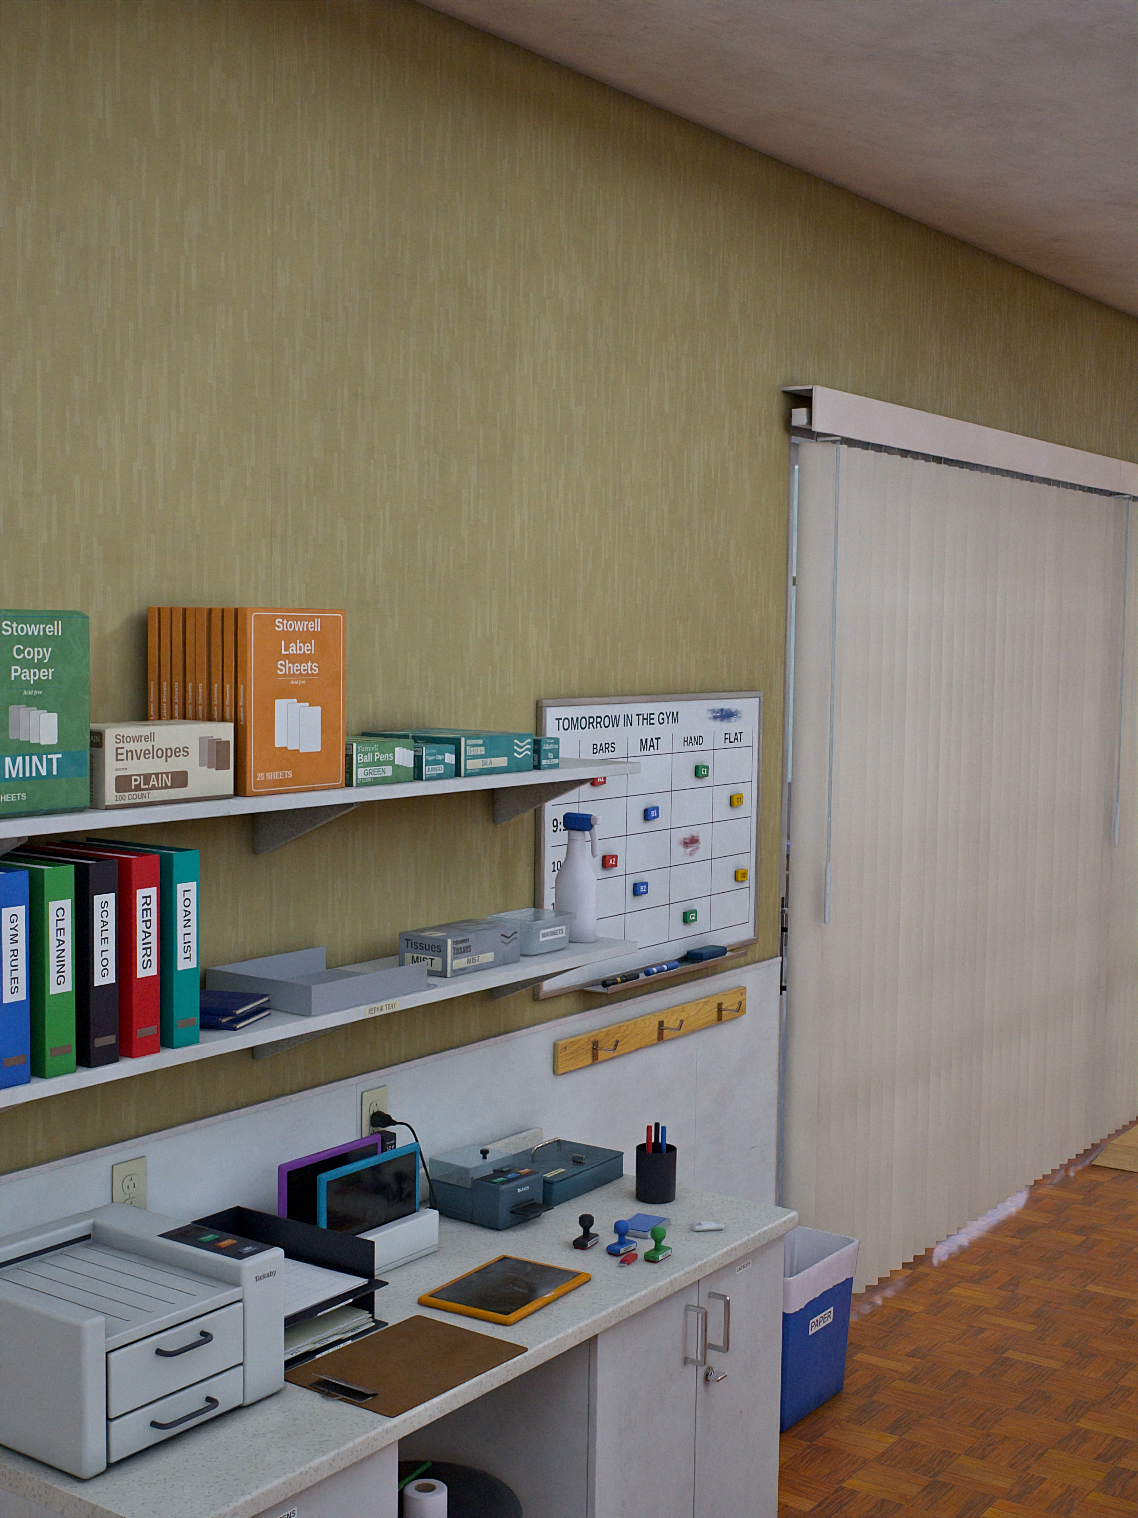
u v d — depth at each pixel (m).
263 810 2.841
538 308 3.794
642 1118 4.271
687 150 4.223
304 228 3.228
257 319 3.148
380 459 3.423
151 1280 2.608
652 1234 3.259
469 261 3.604
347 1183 3.127
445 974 3.313
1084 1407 4.484
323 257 3.271
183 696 2.914
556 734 3.905
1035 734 5.954
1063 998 6.276
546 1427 3.117
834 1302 4.471
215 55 3.037
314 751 2.961
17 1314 2.432
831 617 4.780
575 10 3.473
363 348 3.369
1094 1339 4.919
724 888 4.513
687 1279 3.221
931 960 5.364
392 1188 3.224
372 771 3.077
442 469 3.571
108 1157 2.967
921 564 5.156
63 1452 2.393
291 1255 3.051
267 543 3.196
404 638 3.506
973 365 5.590
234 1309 2.574
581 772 3.534
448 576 3.603
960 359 5.510
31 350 2.770
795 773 4.757
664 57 3.754
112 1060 2.634
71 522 2.849
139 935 2.663
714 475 4.395
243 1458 2.460
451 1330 2.913
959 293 5.480
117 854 2.714
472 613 3.671
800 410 4.605
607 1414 3.084
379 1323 2.936
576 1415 3.079
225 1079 3.183
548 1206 3.447
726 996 4.525
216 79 3.041
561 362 3.869
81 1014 2.608
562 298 3.860
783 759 4.747
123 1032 2.675
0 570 2.746
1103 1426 4.376
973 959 5.624
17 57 2.719
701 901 4.427
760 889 4.685
